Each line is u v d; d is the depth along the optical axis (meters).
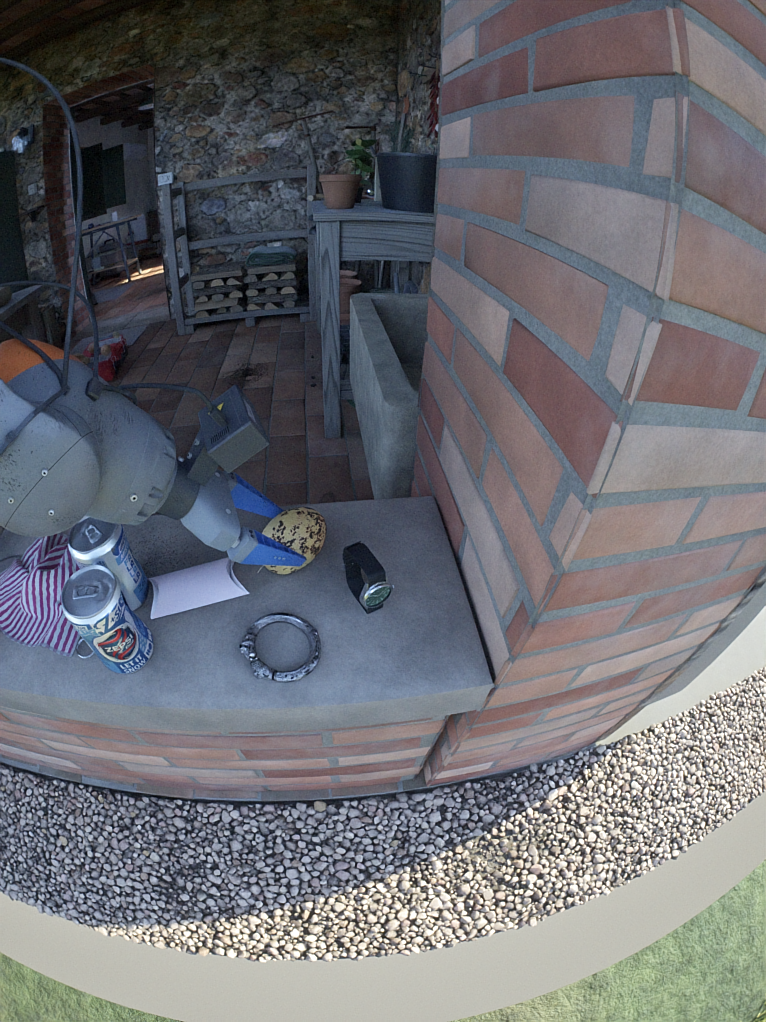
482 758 0.688
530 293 0.307
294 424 1.780
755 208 0.124
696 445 0.241
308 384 2.035
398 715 0.454
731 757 0.733
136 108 3.392
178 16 1.173
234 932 0.526
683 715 0.875
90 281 4.443
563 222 0.233
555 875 0.623
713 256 0.150
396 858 0.693
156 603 0.471
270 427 1.765
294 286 2.579
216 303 2.546
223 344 2.435
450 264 0.488
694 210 0.136
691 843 0.591
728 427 0.237
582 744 0.814
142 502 0.336
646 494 0.271
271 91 1.831
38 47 0.880
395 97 1.950
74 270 0.221
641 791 0.741
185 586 0.481
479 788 0.802
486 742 0.615
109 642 0.373
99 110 2.804
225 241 2.512
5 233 1.835
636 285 0.187
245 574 0.531
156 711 0.404
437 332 0.571
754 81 0.059
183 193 2.192
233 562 0.530
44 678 0.394
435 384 0.605
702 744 0.789
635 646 0.453
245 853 0.682
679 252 0.151
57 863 0.546
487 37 0.221
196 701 0.405
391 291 2.178
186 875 0.617
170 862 0.630
